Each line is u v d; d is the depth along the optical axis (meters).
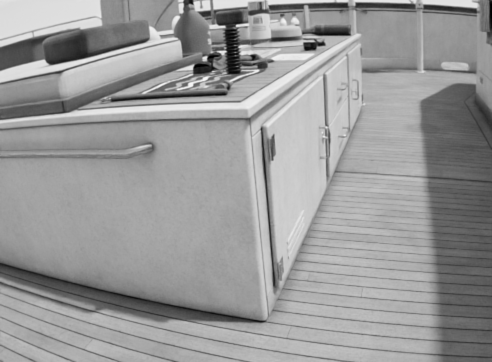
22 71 1.283
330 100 1.749
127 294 1.259
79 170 1.091
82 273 1.289
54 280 1.359
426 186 1.853
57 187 1.149
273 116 1.041
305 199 1.403
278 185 1.089
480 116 2.917
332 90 1.785
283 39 2.085
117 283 1.251
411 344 1.007
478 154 2.191
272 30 2.101
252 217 0.992
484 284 1.186
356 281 1.274
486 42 2.531
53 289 1.310
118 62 1.288
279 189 1.100
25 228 1.293
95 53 1.229
